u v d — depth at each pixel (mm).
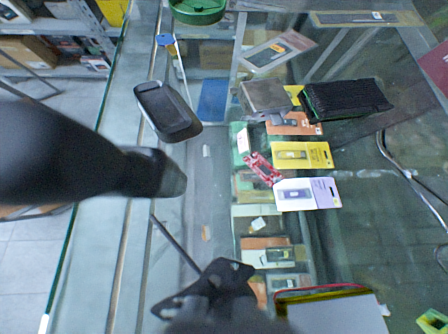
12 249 933
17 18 885
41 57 1148
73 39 1131
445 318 135
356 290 145
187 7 274
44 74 1229
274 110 185
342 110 187
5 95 1283
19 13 863
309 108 208
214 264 113
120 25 925
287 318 135
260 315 76
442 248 160
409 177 184
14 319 830
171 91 184
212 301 106
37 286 880
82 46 1209
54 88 1254
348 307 139
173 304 105
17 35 1043
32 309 846
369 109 189
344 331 133
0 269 899
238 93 208
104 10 849
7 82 1326
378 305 143
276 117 191
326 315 136
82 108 1270
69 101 1287
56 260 924
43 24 919
